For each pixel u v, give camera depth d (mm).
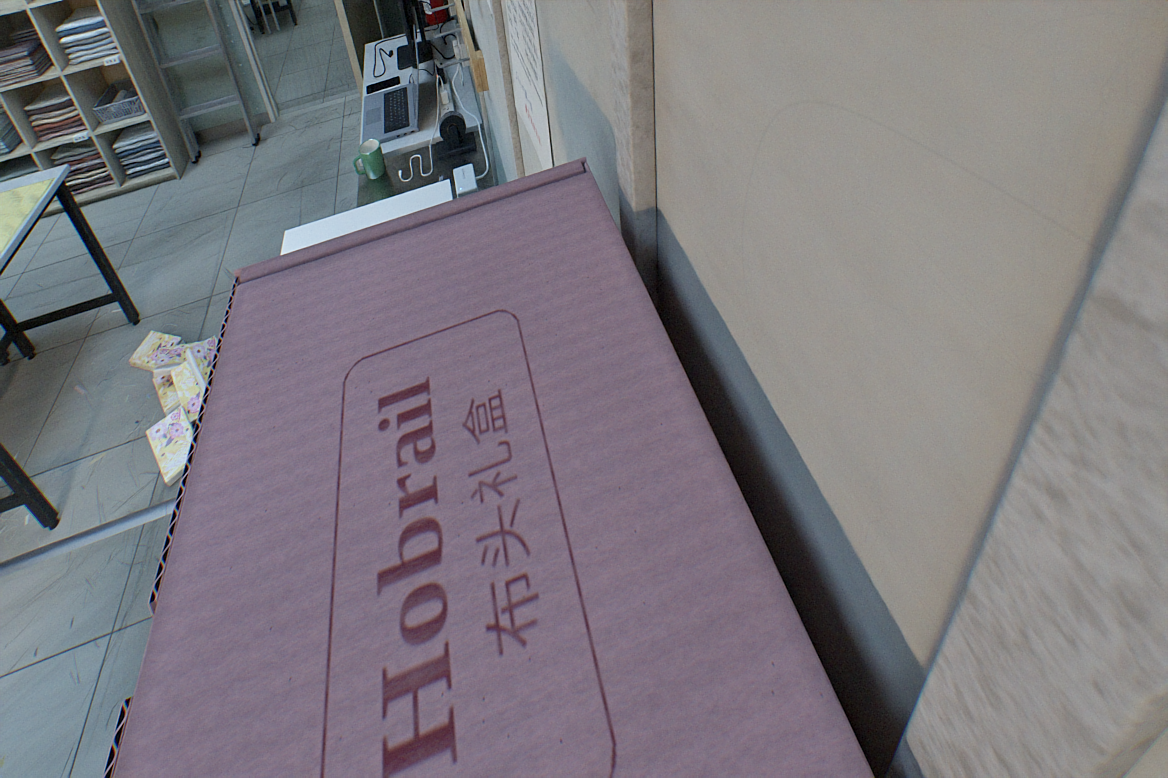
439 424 220
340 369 246
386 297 273
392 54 2767
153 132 3555
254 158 3701
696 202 244
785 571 226
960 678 118
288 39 5091
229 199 3402
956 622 116
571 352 236
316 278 289
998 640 106
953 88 109
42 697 1675
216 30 3512
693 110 229
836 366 164
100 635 1773
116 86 3656
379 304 270
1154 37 76
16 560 1974
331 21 5256
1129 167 82
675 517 184
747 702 149
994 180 104
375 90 2512
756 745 143
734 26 185
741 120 192
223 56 3568
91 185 3578
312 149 3677
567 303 255
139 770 157
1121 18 80
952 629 117
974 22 102
